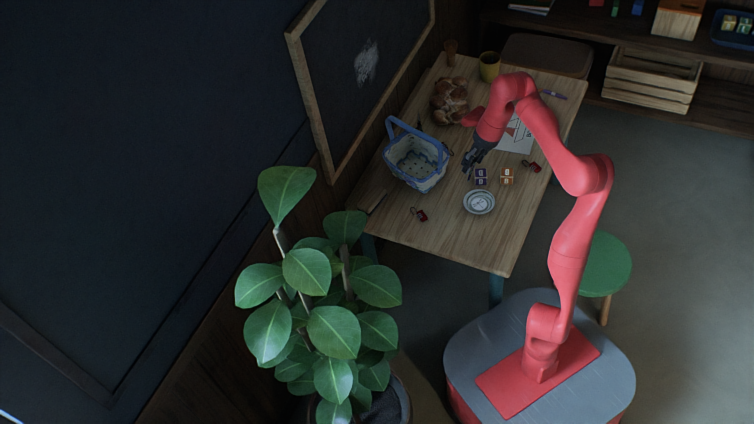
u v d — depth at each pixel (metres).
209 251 1.498
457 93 2.216
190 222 1.399
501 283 2.004
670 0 2.403
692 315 2.287
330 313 1.277
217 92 1.353
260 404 1.986
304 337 1.481
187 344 1.518
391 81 2.146
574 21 2.577
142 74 1.146
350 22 1.771
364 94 1.991
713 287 2.339
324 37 1.666
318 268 1.098
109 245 1.196
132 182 1.202
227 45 1.337
